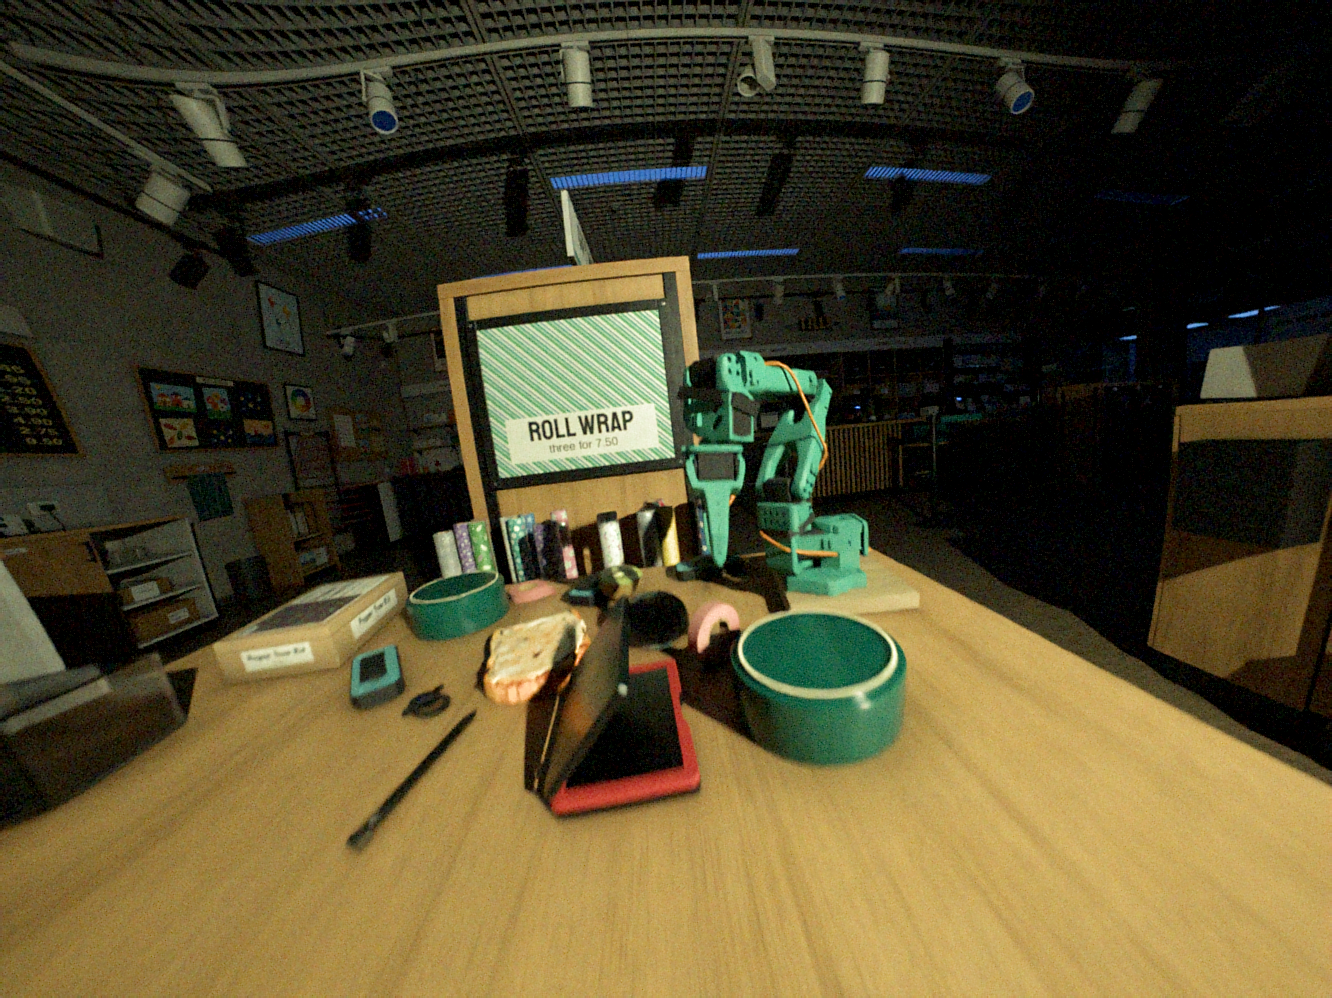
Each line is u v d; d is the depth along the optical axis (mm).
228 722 273
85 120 1352
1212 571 915
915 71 2286
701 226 4332
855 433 4275
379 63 1298
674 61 2151
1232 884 119
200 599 2256
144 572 2183
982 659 285
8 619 790
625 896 151
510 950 129
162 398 2434
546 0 1672
